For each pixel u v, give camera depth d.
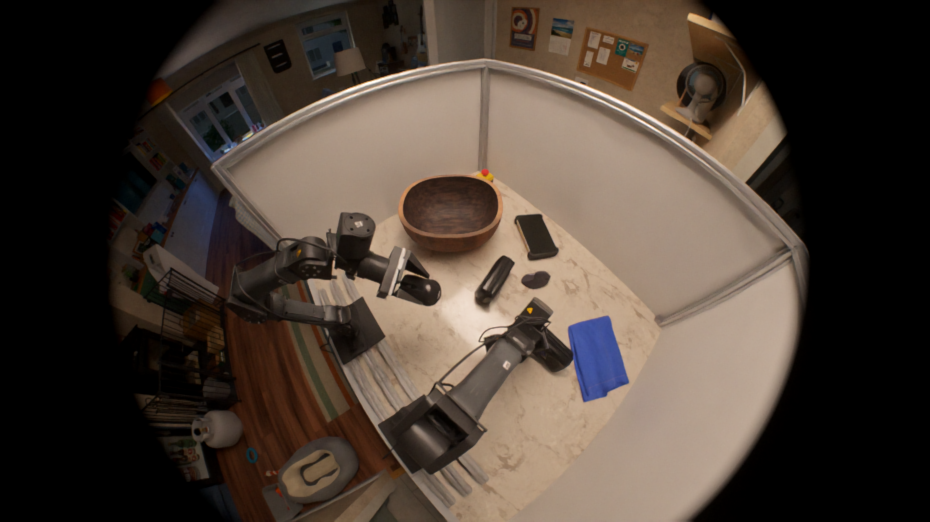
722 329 0.325
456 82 0.708
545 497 0.378
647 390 0.461
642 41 0.895
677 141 0.350
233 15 0.864
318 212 0.734
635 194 0.560
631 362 0.602
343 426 1.134
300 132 0.500
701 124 0.598
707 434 0.181
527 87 0.649
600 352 0.616
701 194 0.368
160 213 1.497
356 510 0.539
